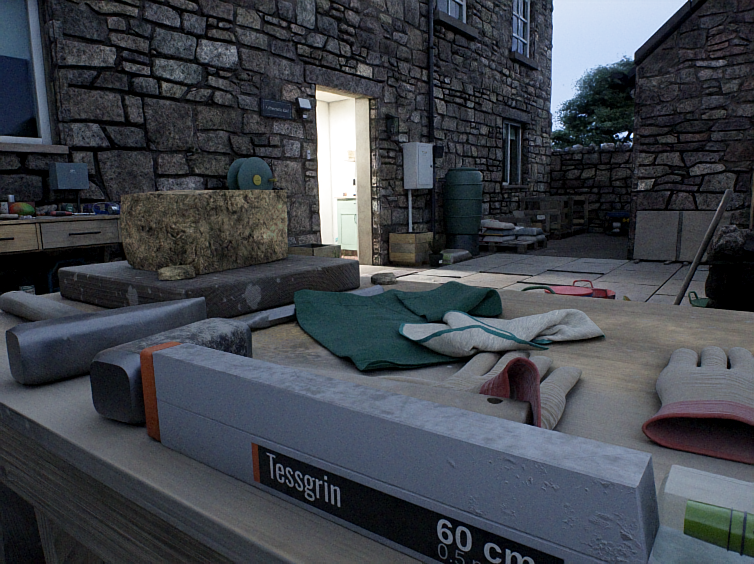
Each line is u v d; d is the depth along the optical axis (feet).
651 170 21.213
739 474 0.858
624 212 33.578
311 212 18.260
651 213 21.254
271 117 16.447
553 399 1.081
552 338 1.613
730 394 1.019
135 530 0.996
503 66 30.182
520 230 26.763
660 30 20.175
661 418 0.958
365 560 0.678
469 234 24.389
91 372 1.100
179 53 13.704
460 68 26.099
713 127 19.775
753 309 8.601
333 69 18.739
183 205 2.229
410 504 0.668
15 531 2.111
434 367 1.432
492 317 1.990
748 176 19.342
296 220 17.609
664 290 15.259
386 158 21.598
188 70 13.979
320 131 26.237
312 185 18.093
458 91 26.053
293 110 17.088
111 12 12.179
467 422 0.654
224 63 14.839
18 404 1.224
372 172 21.303
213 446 0.907
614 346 1.586
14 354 1.335
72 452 1.036
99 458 0.970
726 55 19.219
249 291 2.117
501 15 29.334
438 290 2.234
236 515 0.780
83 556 1.821
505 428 0.634
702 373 1.145
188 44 13.907
